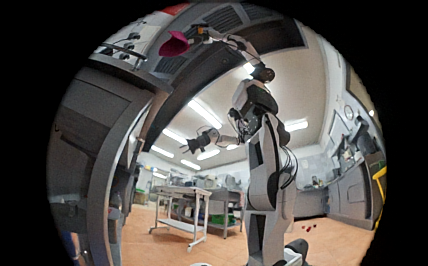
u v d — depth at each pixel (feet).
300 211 6.213
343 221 1.594
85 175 1.413
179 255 2.201
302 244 0.873
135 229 3.042
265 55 1.640
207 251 2.811
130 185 3.721
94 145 0.532
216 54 2.558
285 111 5.822
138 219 4.709
